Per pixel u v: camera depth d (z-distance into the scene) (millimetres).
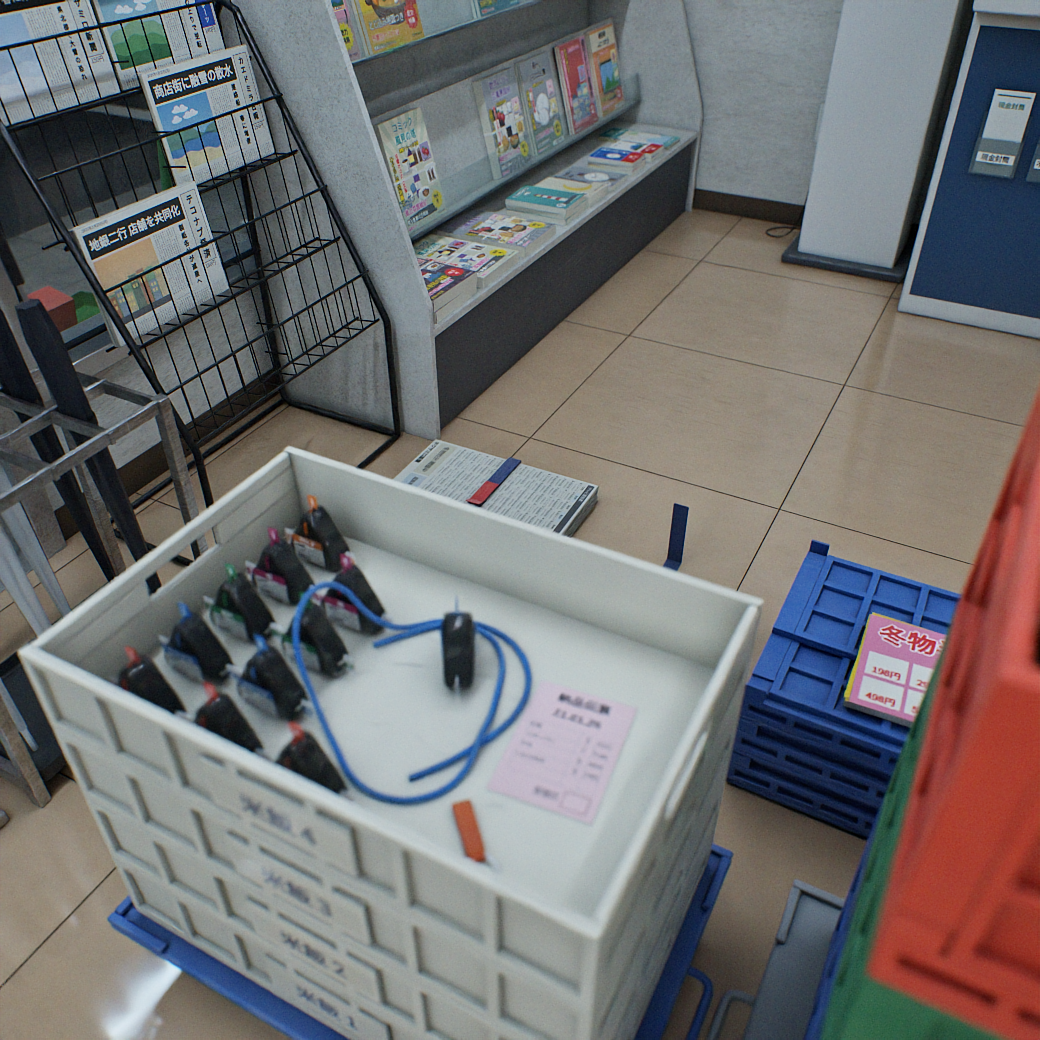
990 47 2322
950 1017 557
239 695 991
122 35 1662
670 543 1864
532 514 1940
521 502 1973
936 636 1387
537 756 926
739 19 3054
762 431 2265
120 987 1217
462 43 2622
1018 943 508
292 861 853
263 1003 1086
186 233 1701
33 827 1406
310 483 1175
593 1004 731
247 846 884
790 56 3042
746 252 3139
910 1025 579
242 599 1021
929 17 2555
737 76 3150
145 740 882
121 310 1608
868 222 2916
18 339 1732
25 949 1258
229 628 1044
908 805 660
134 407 2006
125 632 998
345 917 863
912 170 2778
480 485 2021
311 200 2015
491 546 1080
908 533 1954
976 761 444
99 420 1934
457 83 2489
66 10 1558
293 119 1923
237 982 1105
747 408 2350
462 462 2091
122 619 989
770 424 2290
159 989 1215
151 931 1155
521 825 865
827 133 2834
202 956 1130
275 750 934
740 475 2121
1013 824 456
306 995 1034
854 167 2849
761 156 3253
